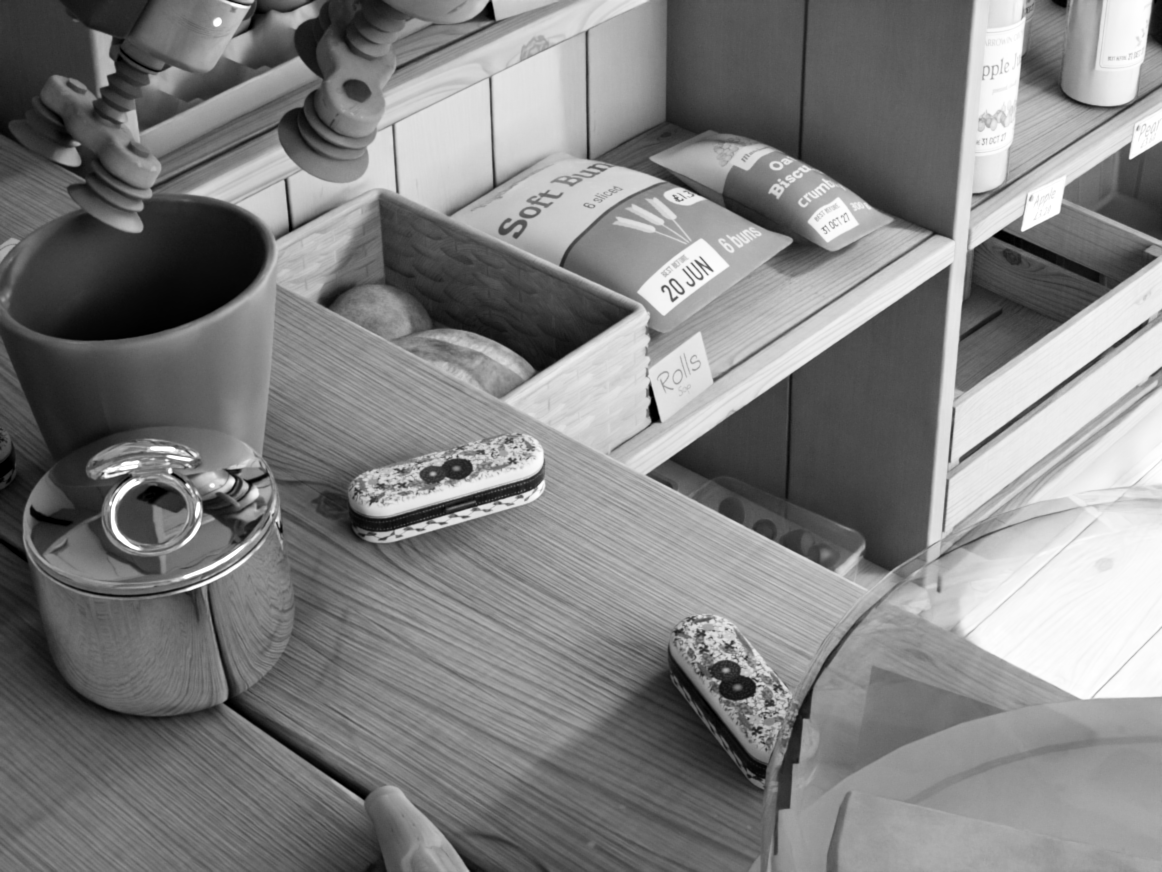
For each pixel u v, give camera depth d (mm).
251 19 1172
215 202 789
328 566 776
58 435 744
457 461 802
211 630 686
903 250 1760
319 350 883
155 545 675
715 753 721
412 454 833
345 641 745
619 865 677
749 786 711
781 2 1762
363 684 729
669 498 827
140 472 700
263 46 1158
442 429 848
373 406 856
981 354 2303
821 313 1674
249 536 688
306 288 1546
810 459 2008
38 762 680
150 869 650
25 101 1018
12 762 678
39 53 990
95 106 756
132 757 688
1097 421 2225
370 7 667
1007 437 2050
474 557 788
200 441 722
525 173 1732
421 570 779
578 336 1523
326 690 724
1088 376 2144
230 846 663
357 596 764
